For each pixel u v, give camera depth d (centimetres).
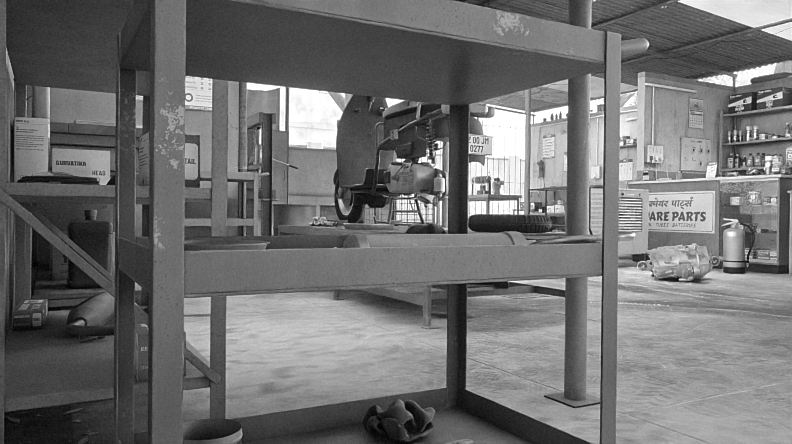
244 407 164.3
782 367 214.6
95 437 141.5
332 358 220.9
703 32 691.9
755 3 600.8
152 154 64.2
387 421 109.5
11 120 245.2
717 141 802.7
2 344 122.1
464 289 130.0
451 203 130.6
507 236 98.4
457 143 131.2
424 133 381.2
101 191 130.4
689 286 463.0
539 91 1010.0
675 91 763.0
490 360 220.3
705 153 788.8
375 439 112.2
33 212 228.4
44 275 318.5
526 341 254.3
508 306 351.6
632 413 163.6
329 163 978.5
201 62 95.2
